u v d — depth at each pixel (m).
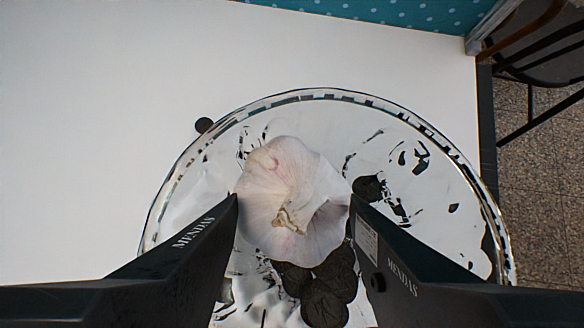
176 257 0.080
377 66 0.506
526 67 0.958
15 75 0.463
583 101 1.516
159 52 0.488
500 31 1.041
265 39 0.507
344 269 0.264
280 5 0.520
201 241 0.088
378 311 0.096
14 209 0.410
